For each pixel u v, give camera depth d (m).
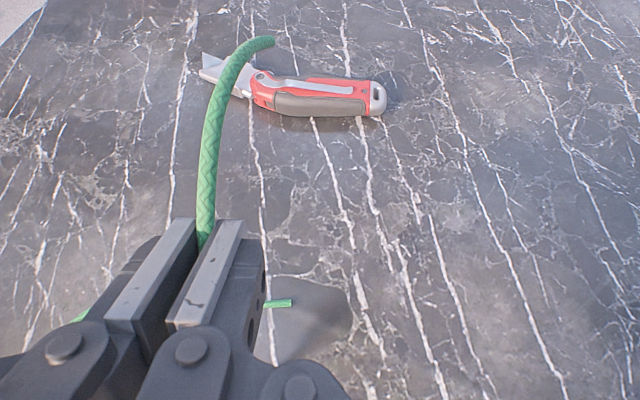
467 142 0.266
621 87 0.283
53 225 0.248
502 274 0.225
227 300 0.072
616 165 0.254
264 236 0.240
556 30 0.310
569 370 0.202
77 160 0.270
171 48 0.315
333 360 0.208
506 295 0.220
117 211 0.251
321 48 0.310
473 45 0.306
